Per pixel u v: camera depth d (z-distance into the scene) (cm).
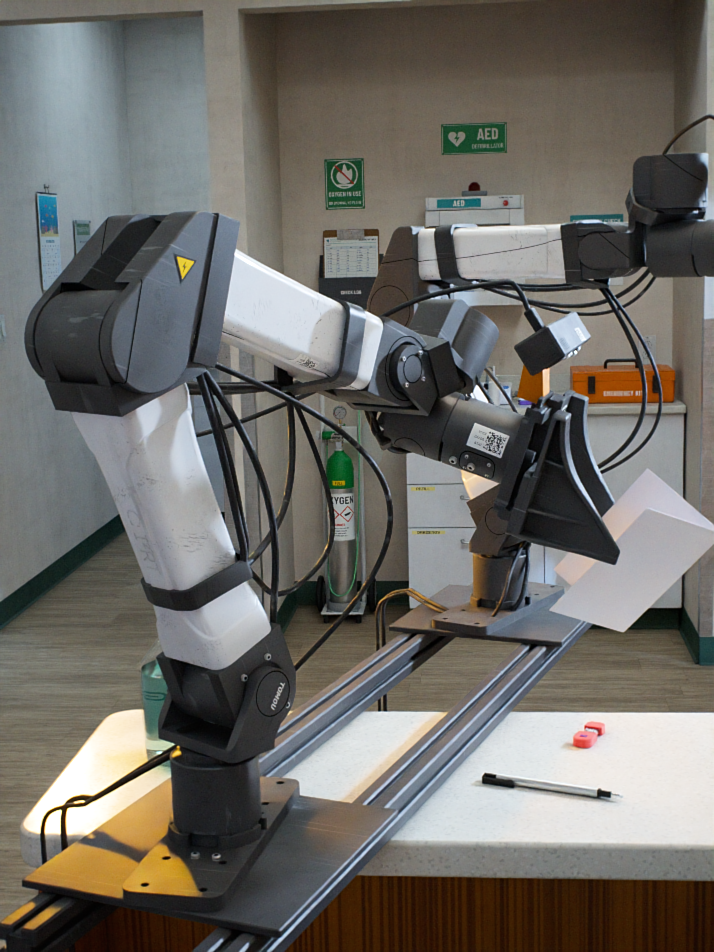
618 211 542.1
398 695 461.8
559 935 120.2
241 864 91.6
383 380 100.7
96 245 88.5
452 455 106.9
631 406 508.6
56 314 85.0
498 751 123.2
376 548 575.0
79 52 676.3
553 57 534.6
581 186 541.9
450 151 544.3
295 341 95.0
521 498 102.7
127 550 696.5
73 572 652.0
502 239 146.3
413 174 547.5
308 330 95.8
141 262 83.7
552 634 146.3
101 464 88.7
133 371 82.3
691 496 500.5
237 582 91.7
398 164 547.4
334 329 97.5
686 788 113.7
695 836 104.5
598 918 119.5
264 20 517.7
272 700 94.2
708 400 469.5
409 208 549.9
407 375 101.7
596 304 151.6
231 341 93.7
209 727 98.2
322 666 495.9
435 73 540.0
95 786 117.7
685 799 111.4
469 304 533.7
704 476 474.0
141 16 472.7
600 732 126.1
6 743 426.6
